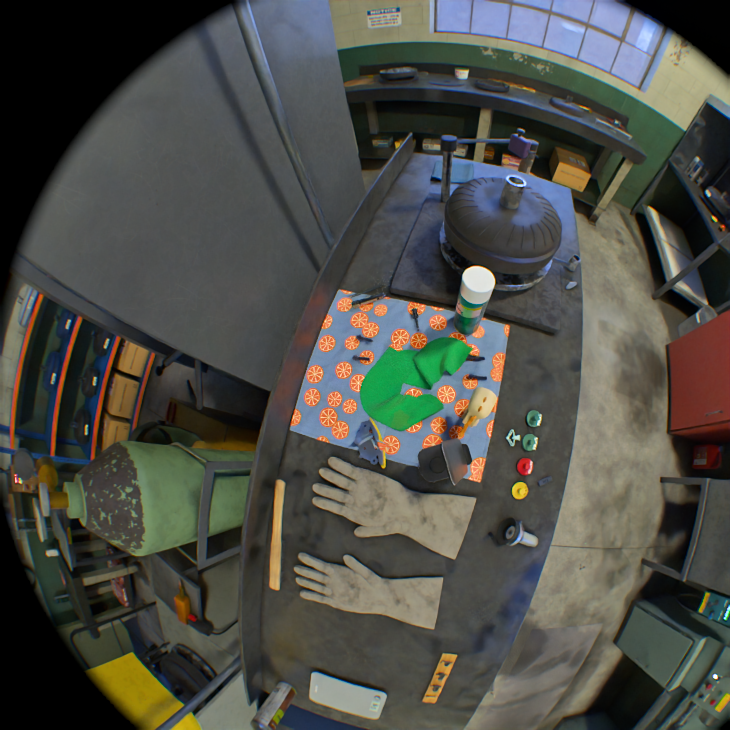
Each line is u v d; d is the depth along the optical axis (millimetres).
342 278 658
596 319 1586
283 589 495
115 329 327
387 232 692
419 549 527
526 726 914
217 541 1260
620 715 693
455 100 1057
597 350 1539
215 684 225
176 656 352
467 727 952
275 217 408
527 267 521
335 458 552
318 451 569
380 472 561
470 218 472
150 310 216
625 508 1331
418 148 1721
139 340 419
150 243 175
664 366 1527
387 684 437
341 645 465
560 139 1503
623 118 964
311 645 460
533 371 608
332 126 406
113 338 1022
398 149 668
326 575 498
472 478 559
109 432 1069
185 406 749
